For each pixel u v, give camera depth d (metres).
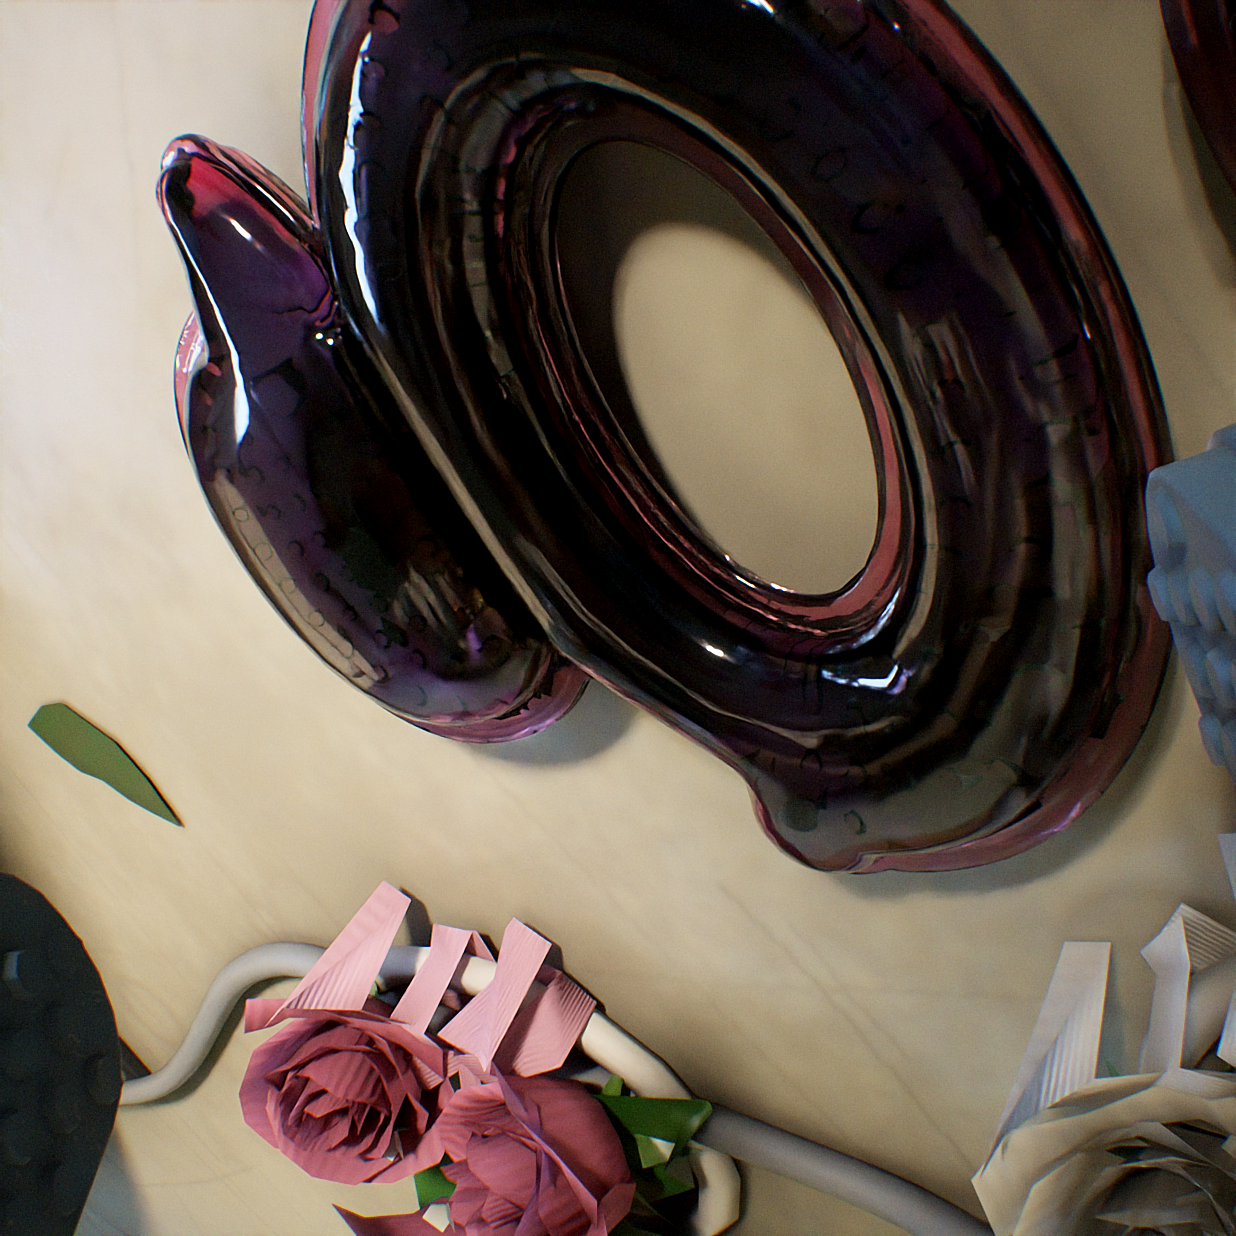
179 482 0.190
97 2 0.148
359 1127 0.203
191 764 0.234
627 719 0.166
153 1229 0.442
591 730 0.171
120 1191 0.437
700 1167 0.204
